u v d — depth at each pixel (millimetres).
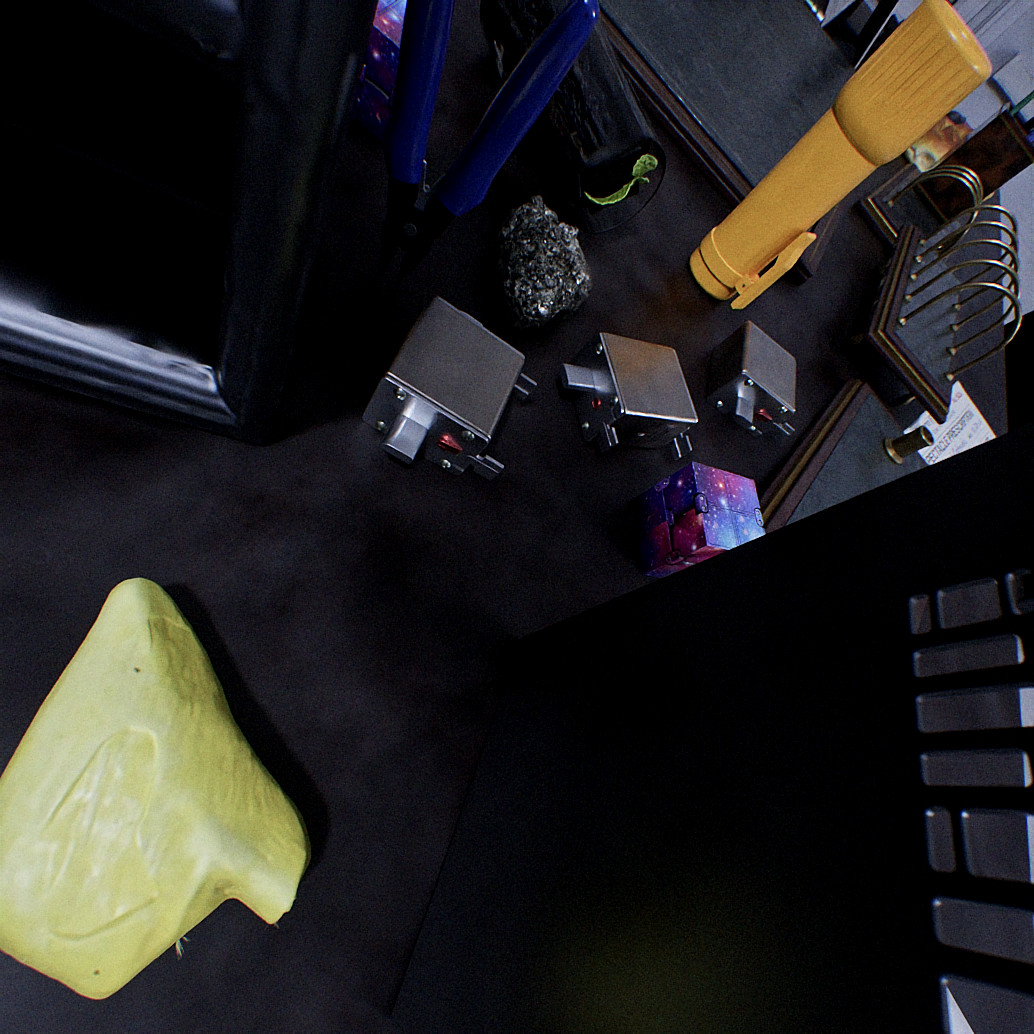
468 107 324
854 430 388
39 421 163
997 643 423
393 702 185
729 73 521
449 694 196
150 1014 132
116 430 172
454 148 304
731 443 338
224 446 187
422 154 201
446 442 212
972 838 320
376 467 212
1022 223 1812
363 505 204
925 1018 62
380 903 163
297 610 180
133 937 113
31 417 162
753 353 330
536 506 245
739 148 470
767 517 307
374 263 247
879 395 477
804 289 476
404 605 199
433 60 175
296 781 163
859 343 495
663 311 352
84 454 165
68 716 119
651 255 369
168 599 148
